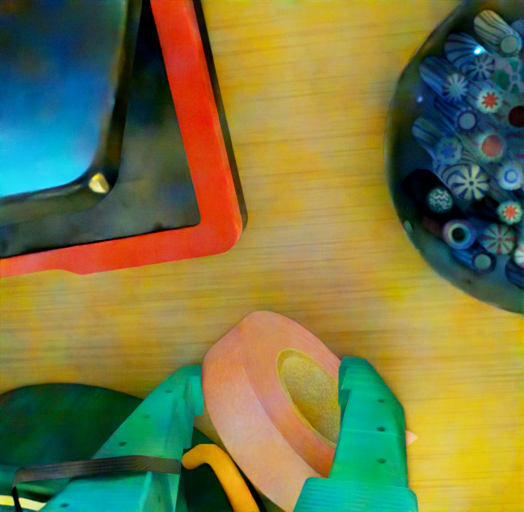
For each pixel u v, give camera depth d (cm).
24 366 21.6
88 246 18.3
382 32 16.7
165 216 17.8
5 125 11.5
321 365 18.9
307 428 16.0
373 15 16.6
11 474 17.5
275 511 22.2
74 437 18.9
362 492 11.1
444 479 20.9
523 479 20.6
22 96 11.7
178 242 17.9
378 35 16.8
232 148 18.2
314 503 10.7
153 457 13.5
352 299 19.3
